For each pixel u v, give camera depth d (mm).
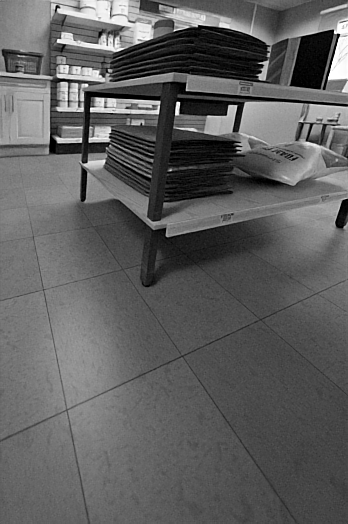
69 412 438
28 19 2520
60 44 2558
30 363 516
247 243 1023
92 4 2460
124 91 1083
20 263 832
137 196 876
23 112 2286
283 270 859
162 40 726
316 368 533
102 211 1266
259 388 489
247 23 3667
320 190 1041
